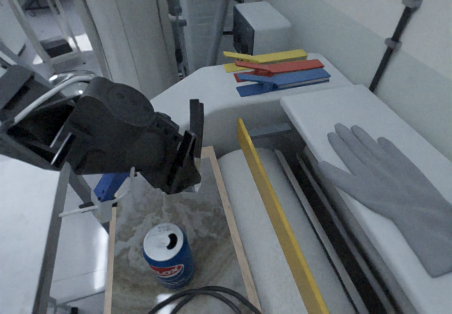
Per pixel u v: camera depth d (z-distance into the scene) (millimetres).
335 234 481
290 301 420
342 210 575
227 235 486
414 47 524
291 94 626
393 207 390
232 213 522
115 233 492
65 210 1673
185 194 551
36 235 455
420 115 539
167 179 385
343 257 446
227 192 591
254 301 412
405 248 358
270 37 822
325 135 518
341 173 436
